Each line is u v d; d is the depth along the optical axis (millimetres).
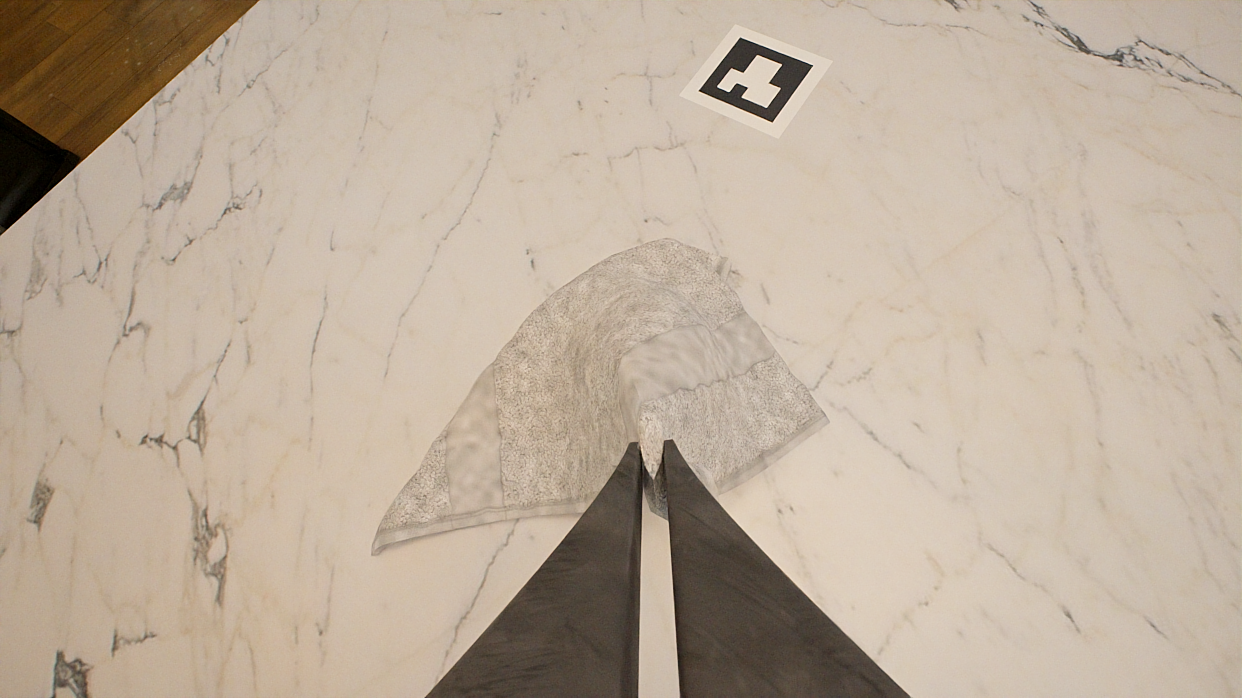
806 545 301
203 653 314
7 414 386
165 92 490
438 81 459
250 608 320
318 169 437
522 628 100
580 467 301
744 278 363
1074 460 302
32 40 1791
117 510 351
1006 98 393
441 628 305
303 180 435
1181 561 280
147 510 349
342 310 387
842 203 376
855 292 351
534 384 339
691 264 348
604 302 318
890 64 415
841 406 326
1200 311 324
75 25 1796
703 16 453
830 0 445
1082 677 267
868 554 296
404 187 422
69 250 435
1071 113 382
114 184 455
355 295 391
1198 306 325
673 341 256
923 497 304
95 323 406
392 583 317
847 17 436
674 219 385
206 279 410
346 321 384
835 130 398
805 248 366
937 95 400
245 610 320
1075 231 351
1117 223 349
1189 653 266
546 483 319
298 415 362
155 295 410
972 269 349
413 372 364
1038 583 283
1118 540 286
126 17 1782
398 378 364
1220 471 293
